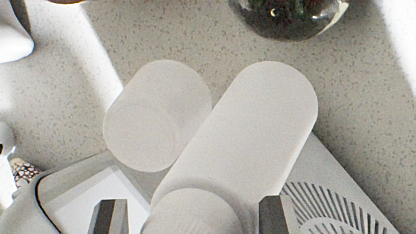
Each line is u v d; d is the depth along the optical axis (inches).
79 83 28.25
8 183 29.75
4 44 26.65
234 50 26.53
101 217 10.76
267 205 11.28
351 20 25.36
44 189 18.75
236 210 11.57
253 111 12.86
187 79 14.25
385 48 25.23
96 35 27.76
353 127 25.93
